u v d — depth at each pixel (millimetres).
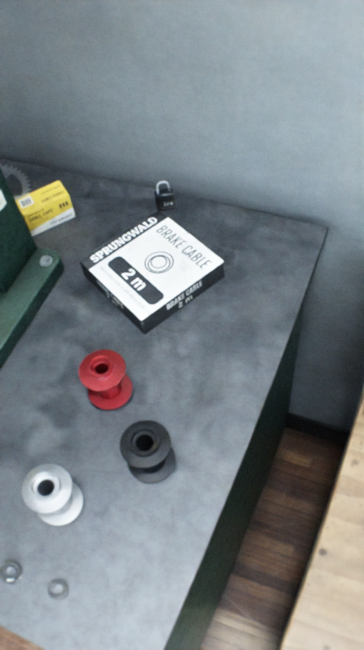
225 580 1229
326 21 639
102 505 675
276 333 788
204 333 800
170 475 688
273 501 1442
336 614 488
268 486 1467
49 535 659
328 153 799
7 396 775
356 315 1066
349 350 1165
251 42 704
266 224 905
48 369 793
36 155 1064
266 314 807
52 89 909
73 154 1022
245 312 813
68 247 921
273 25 672
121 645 580
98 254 857
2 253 803
